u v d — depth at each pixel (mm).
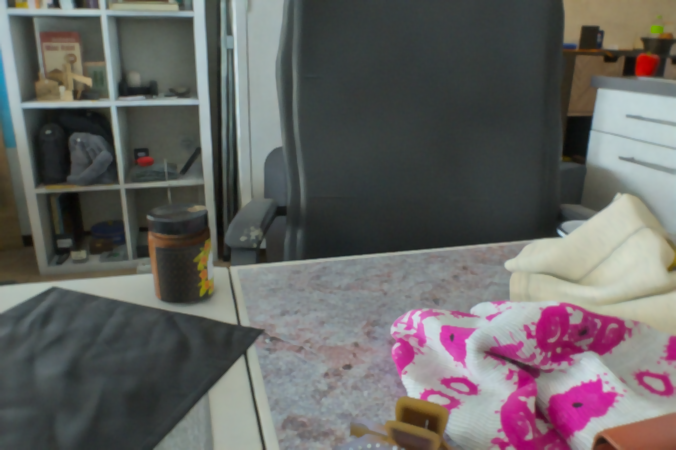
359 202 968
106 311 479
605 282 490
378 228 976
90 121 2294
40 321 458
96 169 2148
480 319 420
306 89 969
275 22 2038
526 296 514
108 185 2218
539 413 352
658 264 444
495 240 972
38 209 2174
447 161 974
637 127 1643
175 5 2047
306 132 969
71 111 2302
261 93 2111
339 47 964
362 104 971
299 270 577
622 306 463
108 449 314
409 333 428
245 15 1998
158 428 333
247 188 2220
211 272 508
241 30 2012
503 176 969
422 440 271
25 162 2096
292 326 462
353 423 315
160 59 2479
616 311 459
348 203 969
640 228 477
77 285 530
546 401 343
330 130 968
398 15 961
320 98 969
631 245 478
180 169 2516
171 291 486
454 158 975
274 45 2065
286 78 973
